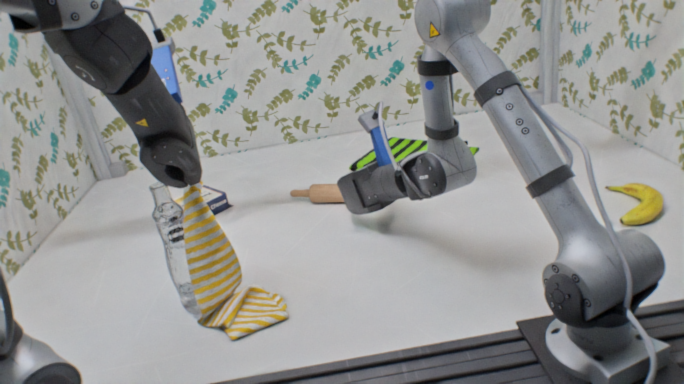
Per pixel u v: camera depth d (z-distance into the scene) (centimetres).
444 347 61.6
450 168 70.8
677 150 101.7
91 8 48.5
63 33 48.4
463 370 58.0
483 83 57.3
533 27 143.0
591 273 49.0
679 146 101.0
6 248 101.1
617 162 108.6
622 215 89.6
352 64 142.7
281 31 137.2
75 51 49.5
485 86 57.2
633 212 85.7
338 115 148.7
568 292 49.8
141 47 53.8
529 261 81.4
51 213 119.3
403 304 76.3
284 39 138.2
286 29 137.1
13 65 114.2
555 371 55.2
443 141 70.6
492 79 56.8
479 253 85.5
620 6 112.0
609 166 107.4
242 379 61.7
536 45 145.3
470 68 58.4
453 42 58.7
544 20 139.9
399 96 147.9
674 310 62.0
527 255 83.0
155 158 64.7
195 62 138.6
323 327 74.3
